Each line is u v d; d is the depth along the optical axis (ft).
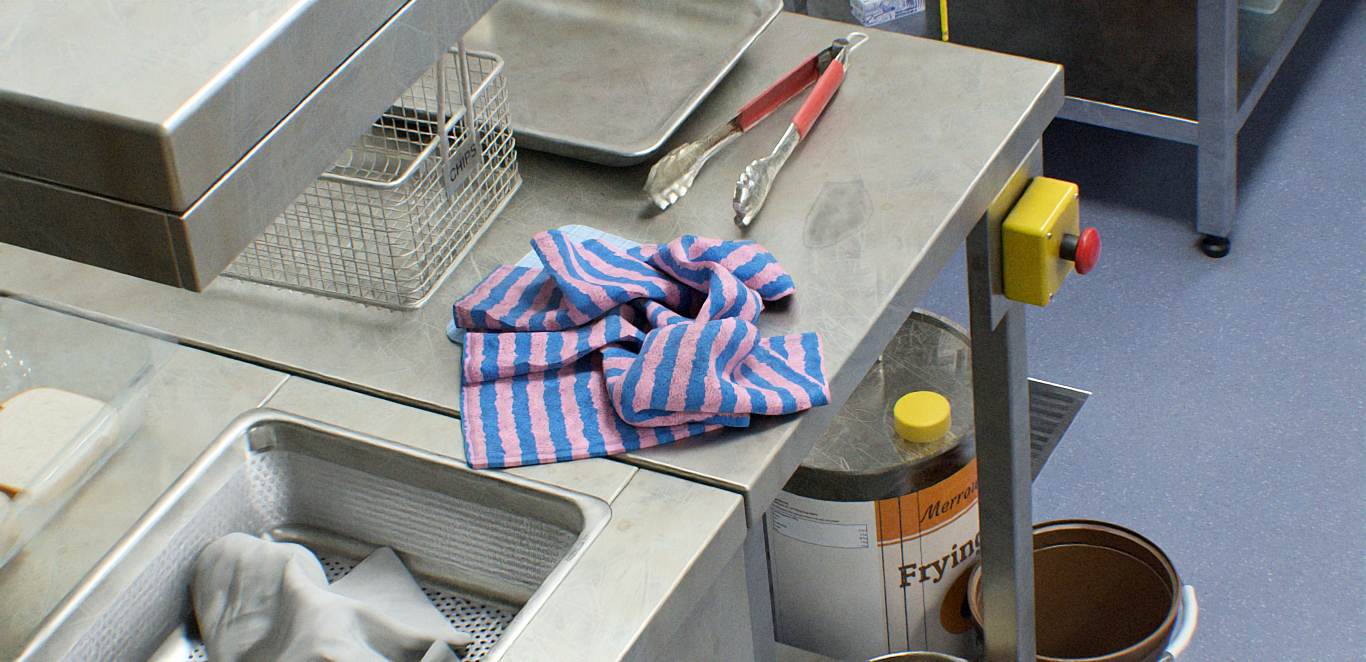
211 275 5.374
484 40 8.845
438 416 7.446
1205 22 11.993
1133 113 12.426
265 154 5.445
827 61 8.520
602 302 7.521
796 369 7.412
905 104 8.360
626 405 7.237
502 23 8.912
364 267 7.985
